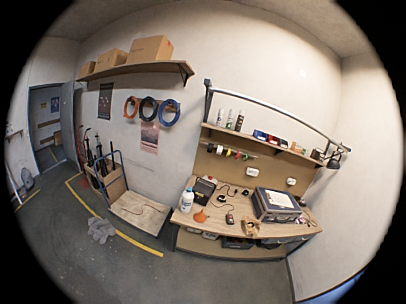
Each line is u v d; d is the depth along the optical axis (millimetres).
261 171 1221
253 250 1071
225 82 980
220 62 910
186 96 1082
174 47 892
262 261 1008
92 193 1349
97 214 1077
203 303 453
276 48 727
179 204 889
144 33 816
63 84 852
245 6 528
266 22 594
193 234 1238
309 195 1162
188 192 756
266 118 1033
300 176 1158
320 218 786
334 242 381
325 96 763
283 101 936
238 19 653
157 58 731
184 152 1295
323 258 381
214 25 735
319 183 1033
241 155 1195
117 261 648
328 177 889
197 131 1192
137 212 1288
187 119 1163
